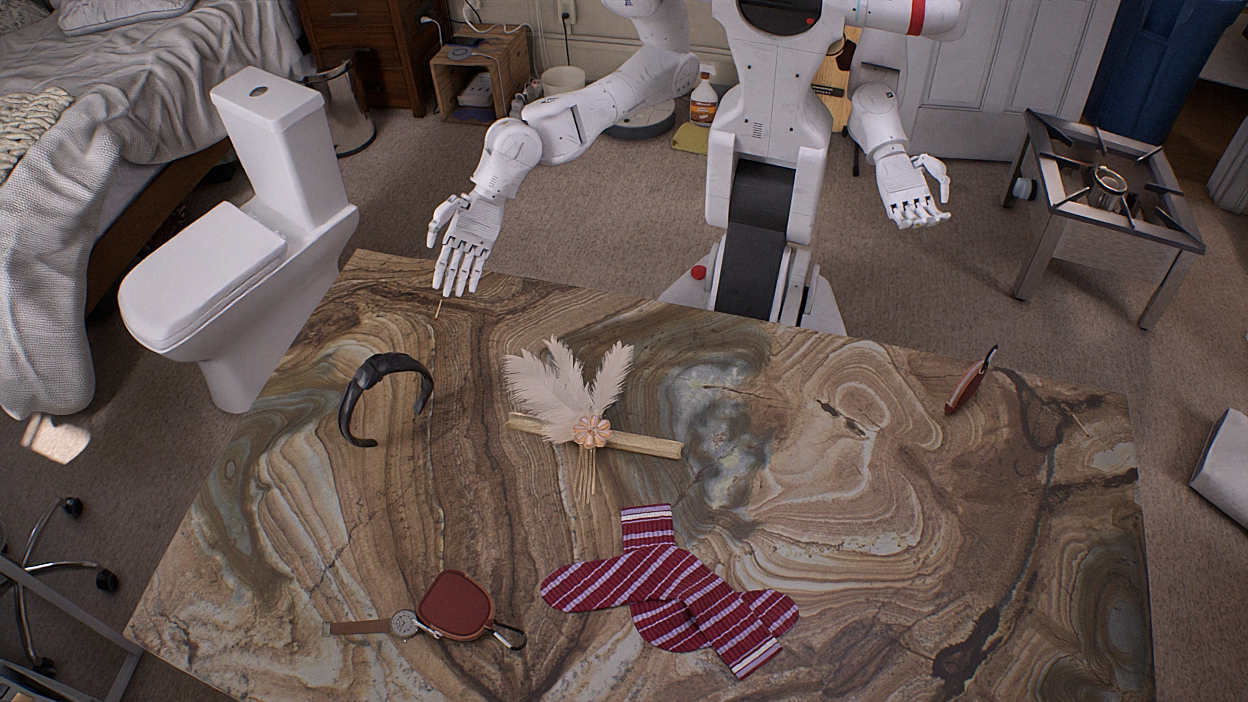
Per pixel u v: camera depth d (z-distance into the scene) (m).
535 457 1.054
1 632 1.541
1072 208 1.909
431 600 0.889
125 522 1.780
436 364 1.169
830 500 0.992
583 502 1.003
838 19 0.952
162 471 1.893
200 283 1.716
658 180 2.640
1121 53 2.595
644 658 0.862
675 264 2.357
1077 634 0.831
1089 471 0.992
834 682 0.829
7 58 2.356
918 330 2.152
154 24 2.353
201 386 2.094
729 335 1.189
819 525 0.969
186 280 1.725
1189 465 1.781
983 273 2.305
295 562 0.948
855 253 2.373
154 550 1.728
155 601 0.898
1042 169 2.028
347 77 2.616
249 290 1.778
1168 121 2.709
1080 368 2.034
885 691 0.815
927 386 1.110
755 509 0.989
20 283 1.669
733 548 0.954
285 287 1.909
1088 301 2.215
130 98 1.941
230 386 1.955
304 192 1.804
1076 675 0.794
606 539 0.968
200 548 0.957
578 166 2.710
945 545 0.937
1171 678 1.399
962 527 0.952
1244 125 2.382
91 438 1.967
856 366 1.141
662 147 2.774
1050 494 0.973
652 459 1.046
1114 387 1.981
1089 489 0.972
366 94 2.946
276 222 1.954
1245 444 1.700
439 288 1.278
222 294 1.709
